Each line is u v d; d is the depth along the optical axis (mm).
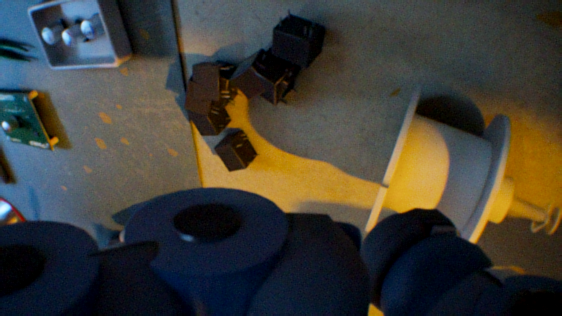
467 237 142
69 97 321
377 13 169
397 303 70
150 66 256
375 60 184
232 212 54
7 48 307
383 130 206
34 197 496
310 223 54
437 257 68
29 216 551
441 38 161
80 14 251
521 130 165
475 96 169
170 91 262
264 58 197
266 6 194
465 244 69
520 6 132
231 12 206
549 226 148
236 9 203
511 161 177
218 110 243
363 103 203
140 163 330
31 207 524
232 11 205
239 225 52
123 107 295
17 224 52
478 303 54
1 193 558
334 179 244
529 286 55
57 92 325
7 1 282
